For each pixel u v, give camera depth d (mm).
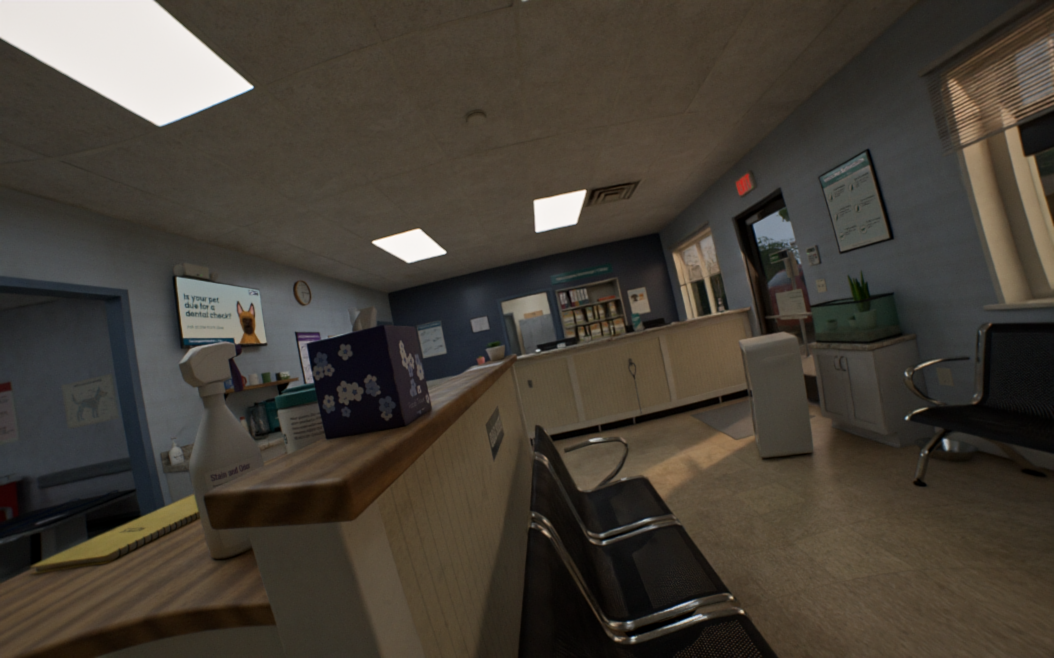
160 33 1091
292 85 1478
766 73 2048
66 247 1770
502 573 815
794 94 2335
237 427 433
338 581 265
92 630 295
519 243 5432
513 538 1050
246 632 292
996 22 1481
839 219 2424
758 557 1499
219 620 284
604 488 1865
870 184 2086
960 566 1196
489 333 6727
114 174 1664
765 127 2843
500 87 1897
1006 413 1461
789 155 2797
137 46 1118
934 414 1534
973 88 1561
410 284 6602
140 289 2114
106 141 1461
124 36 1087
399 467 346
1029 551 1240
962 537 1305
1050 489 1508
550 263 6673
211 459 384
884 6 1660
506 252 5816
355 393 435
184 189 1963
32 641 309
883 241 2091
